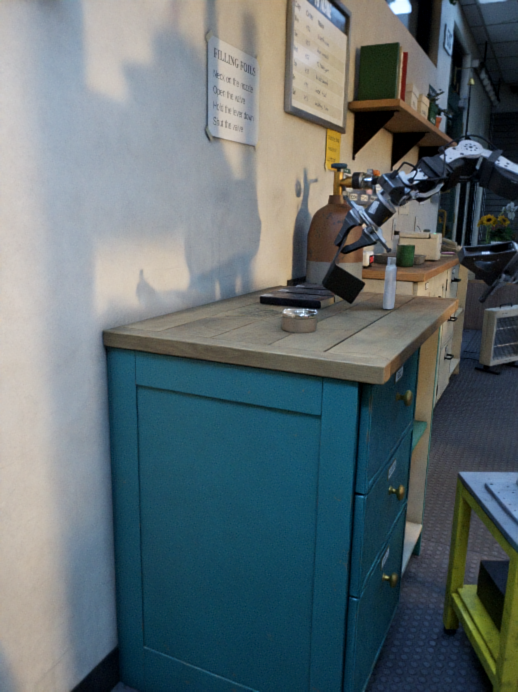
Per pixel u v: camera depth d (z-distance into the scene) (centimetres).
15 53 98.2
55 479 118.4
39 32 102.2
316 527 112.9
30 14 100.1
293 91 198.5
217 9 152.1
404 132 323.3
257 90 175.9
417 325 137.6
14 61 98.3
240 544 122.0
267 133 186.3
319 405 107.6
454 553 158.4
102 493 132.4
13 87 98.7
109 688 142.6
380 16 280.4
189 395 120.3
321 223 207.7
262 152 184.7
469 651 158.4
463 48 533.0
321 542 113.0
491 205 779.7
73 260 115.9
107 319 127.1
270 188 192.9
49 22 103.9
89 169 117.0
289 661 122.4
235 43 162.2
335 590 113.8
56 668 125.2
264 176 187.9
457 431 319.1
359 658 121.9
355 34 251.1
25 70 100.5
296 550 116.3
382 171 315.8
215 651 130.7
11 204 101.0
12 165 100.3
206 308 155.7
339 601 113.9
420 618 171.0
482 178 143.7
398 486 139.8
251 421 115.1
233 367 114.0
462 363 465.4
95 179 118.8
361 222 142.2
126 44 122.5
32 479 112.7
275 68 186.2
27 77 101.0
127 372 125.6
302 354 107.4
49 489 117.2
